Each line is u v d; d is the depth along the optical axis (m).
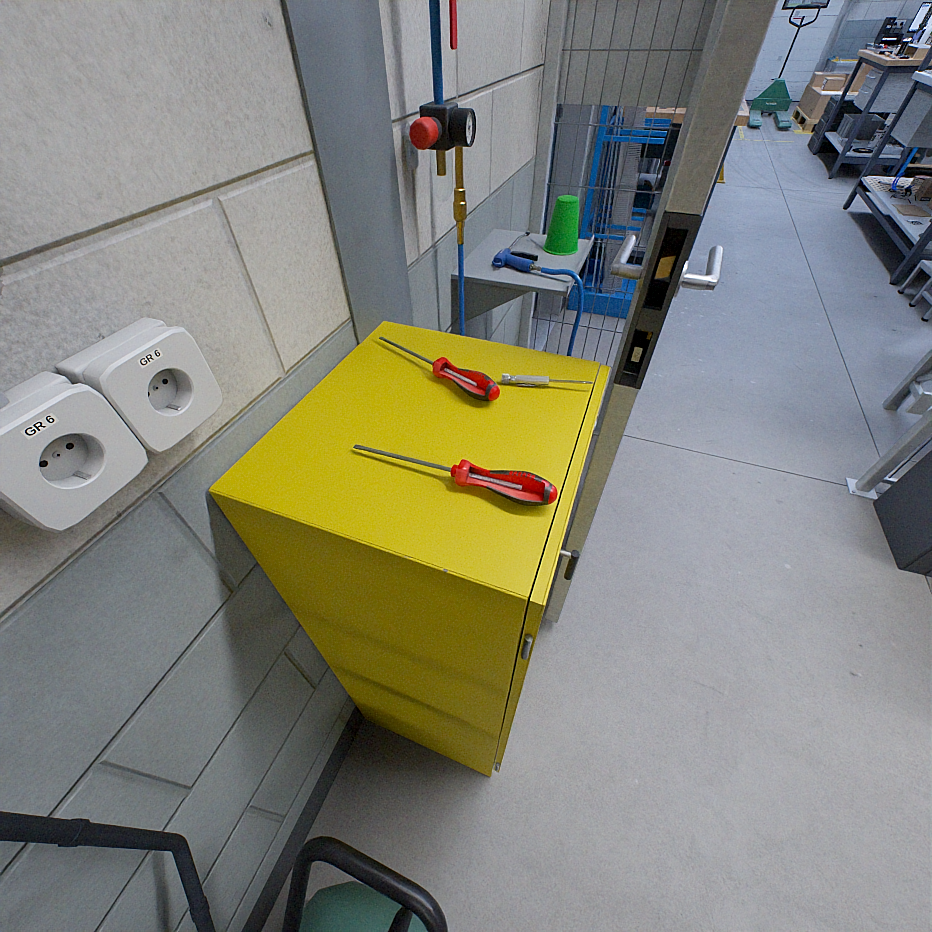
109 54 0.303
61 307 0.313
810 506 1.649
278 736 0.762
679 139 1.178
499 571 0.397
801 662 1.261
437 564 0.403
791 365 2.290
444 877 0.958
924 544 1.387
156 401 0.366
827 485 1.720
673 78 1.133
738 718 1.164
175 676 0.502
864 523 1.593
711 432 1.940
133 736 0.470
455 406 0.564
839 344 2.423
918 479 1.473
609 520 1.613
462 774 1.084
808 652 1.280
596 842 0.995
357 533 0.428
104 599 0.398
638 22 1.090
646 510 1.643
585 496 0.877
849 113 5.093
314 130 0.480
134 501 0.401
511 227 1.277
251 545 0.541
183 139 0.361
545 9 1.079
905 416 1.998
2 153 0.267
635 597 1.402
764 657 1.271
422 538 0.423
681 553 1.513
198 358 0.373
